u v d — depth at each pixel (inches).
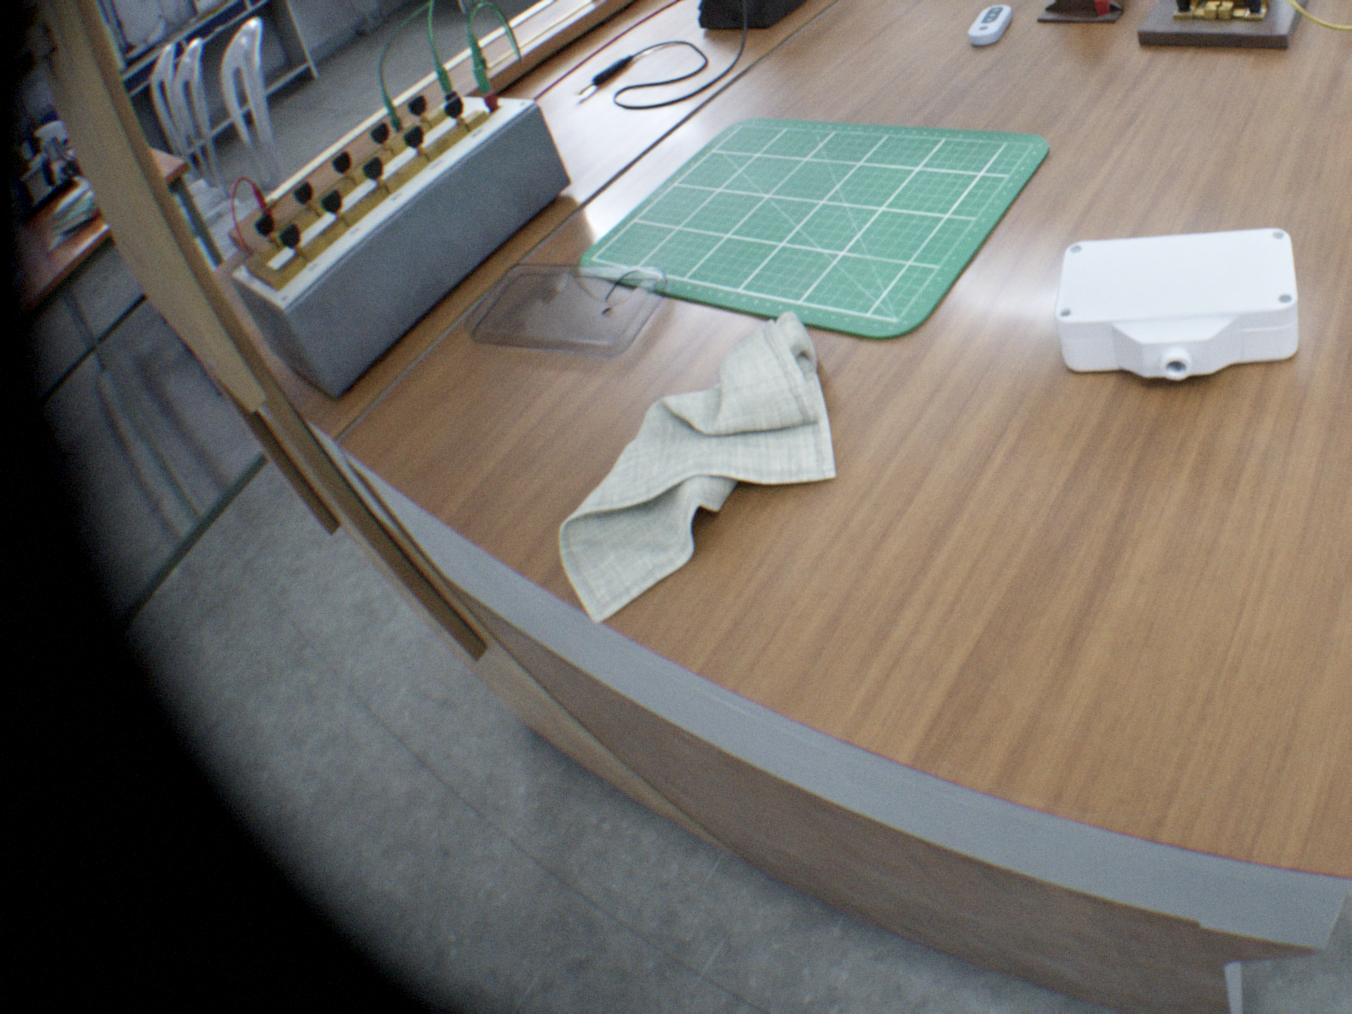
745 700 13.24
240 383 16.96
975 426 18.04
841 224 24.73
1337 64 28.45
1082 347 18.44
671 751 20.58
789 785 16.52
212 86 157.44
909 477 17.09
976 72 31.67
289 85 177.67
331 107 151.12
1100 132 27.03
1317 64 28.63
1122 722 12.25
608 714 21.61
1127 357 18.15
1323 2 32.53
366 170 22.64
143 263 18.21
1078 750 11.93
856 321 21.16
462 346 22.34
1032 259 22.42
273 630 46.14
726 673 13.53
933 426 18.18
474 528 16.55
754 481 16.80
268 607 48.03
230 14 147.88
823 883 27.59
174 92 84.38
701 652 13.91
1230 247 19.30
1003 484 16.68
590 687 19.98
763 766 16.29
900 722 12.61
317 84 169.87
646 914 32.40
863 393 19.25
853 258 23.31
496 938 29.40
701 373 20.40
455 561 18.81
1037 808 11.16
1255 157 24.72
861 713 12.79
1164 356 17.43
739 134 30.34
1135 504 15.87
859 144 28.38
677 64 37.30
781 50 36.41
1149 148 25.90
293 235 20.20
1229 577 14.24
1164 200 23.69
